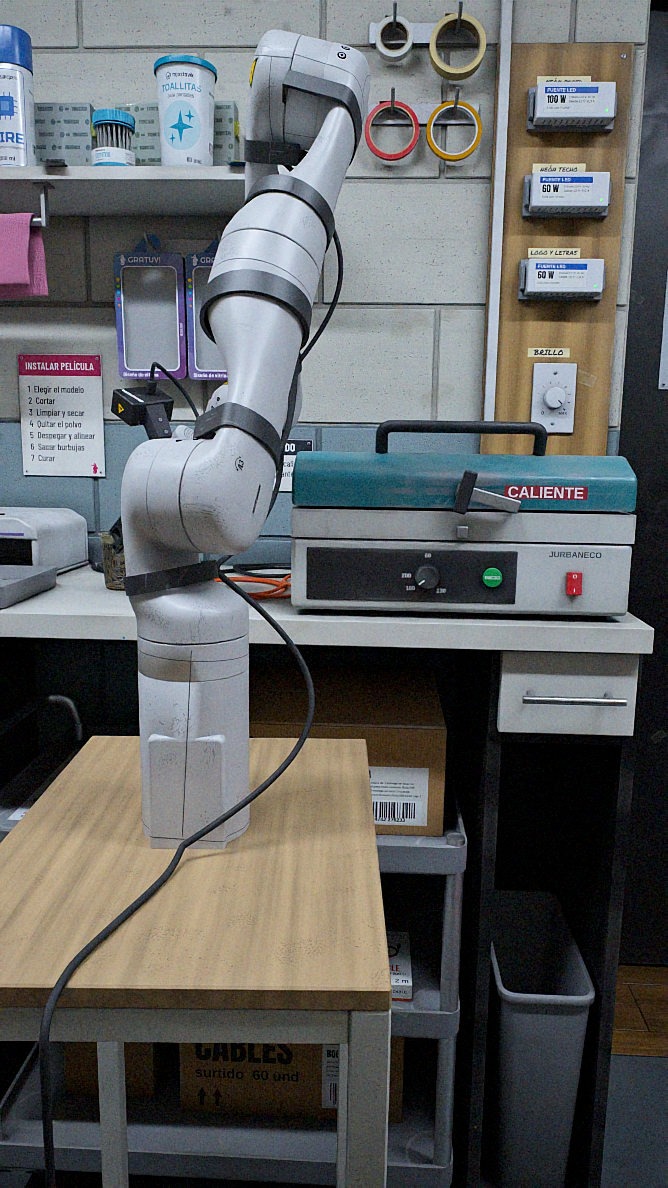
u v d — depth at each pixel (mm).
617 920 1085
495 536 997
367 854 660
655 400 1654
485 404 1377
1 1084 1418
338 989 496
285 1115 1242
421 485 991
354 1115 510
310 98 737
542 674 1014
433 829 1127
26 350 1423
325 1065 1225
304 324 691
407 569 1007
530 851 1517
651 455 1672
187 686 642
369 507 1032
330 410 1415
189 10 1320
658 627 1731
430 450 1418
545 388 1373
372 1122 511
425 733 1105
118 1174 992
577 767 1268
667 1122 1431
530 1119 1152
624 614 1007
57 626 1018
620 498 982
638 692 1032
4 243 1218
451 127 1330
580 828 1241
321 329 886
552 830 1433
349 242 1367
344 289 1380
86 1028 500
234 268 669
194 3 1318
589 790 1195
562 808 1361
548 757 1479
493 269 1340
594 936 1150
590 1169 1149
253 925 559
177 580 646
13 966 511
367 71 757
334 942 541
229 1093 1240
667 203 1591
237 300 659
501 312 1362
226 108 1274
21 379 1428
